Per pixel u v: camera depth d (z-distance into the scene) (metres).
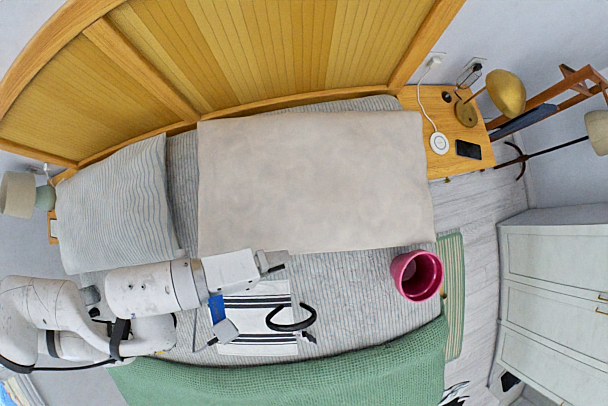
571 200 0.847
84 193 0.470
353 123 0.511
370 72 0.632
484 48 0.519
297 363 0.539
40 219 0.804
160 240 0.491
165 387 0.491
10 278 0.094
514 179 1.347
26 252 0.612
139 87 0.444
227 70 0.506
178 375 0.493
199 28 0.340
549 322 0.653
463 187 1.330
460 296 1.226
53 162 0.533
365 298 0.590
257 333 0.571
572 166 0.811
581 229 0.527
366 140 0.495
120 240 0.452
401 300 0.589
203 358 0.553
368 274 0.599
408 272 0.589
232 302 0.583
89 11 0.161
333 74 0.623
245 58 0.478
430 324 0.558
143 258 0.483
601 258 0.366
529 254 0.936
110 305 0.175
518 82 0.436
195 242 0.604
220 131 0.514
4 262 0.391
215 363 0.552
